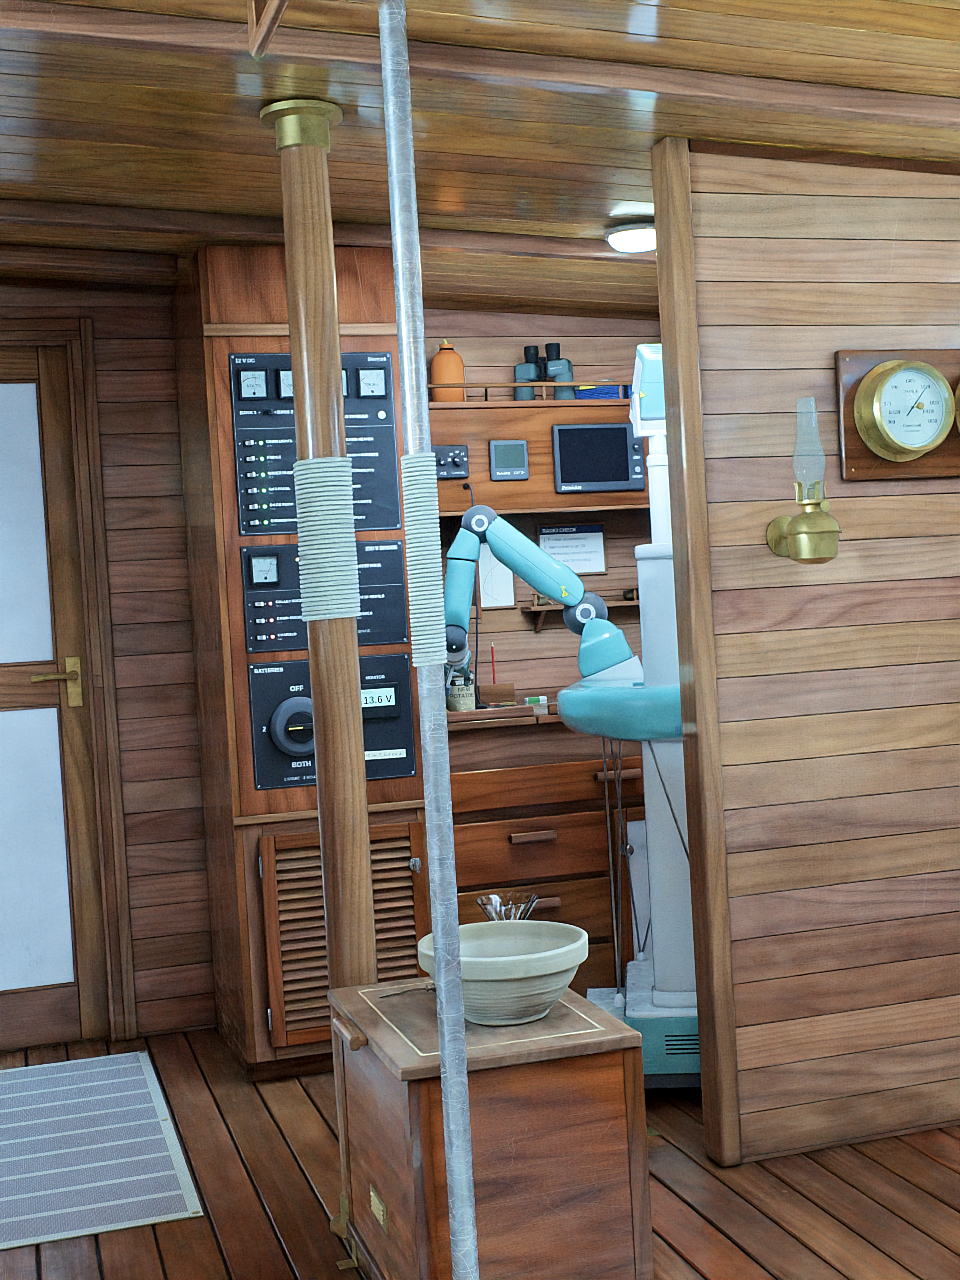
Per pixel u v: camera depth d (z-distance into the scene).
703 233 3.089
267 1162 3.294
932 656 3.251
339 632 2.862
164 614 4.351
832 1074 3.189
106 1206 3.087
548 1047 2.383
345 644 2.867
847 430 3.165
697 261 3.085
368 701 3.875
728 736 3.114
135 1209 3.062
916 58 2.643
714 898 3.094
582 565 4.712
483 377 4.621
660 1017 3.476
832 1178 3.025
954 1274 2.579
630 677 3.707
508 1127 2.376
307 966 3.833
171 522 4.355
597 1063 2.419
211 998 4.398
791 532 3.009
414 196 2.227
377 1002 2.708
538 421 4.405
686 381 3.067
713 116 2.934
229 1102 3.716
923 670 3.245
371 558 3.888
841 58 2.639
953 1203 2.871
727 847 3.115
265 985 3.822
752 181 3.119
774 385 3.138
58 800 4.306
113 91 2.766
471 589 3.776
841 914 3.192
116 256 3.932
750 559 3.125
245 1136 3.467
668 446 3.131
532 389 4.555
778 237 3.138
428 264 4.114
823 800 3.178
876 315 3.205
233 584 3.791
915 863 3.243
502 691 4.541
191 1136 3.486
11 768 4.269
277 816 3.817
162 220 3.546
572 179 3.341
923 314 3.238
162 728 4.352
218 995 4.301
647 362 3.676
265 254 3.807
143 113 2.887
